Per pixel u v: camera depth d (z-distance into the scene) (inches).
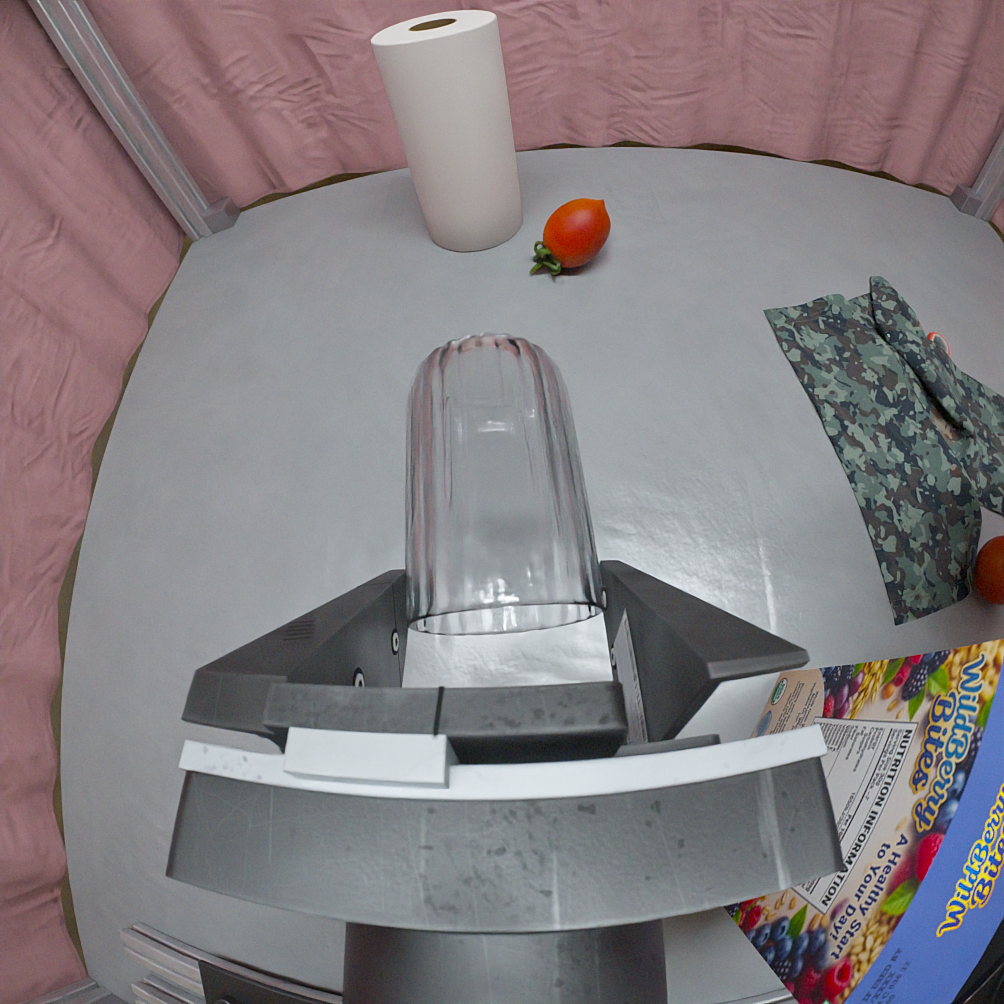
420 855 2.01
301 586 13.68
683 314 15.29
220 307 19.05
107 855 11.01
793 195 17.30
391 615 5.45
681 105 16.99
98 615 14.39
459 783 2.30
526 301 16.31
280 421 15.96
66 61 9.30
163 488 15.83
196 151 18.21
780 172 18.05
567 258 15.48
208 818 2.09
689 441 13.62
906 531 11.49
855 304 14.57
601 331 15.42
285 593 13.67
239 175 20.54
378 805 2.20
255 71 14.86
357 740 2.30
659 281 15.96
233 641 13.35
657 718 3.63
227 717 2.56
